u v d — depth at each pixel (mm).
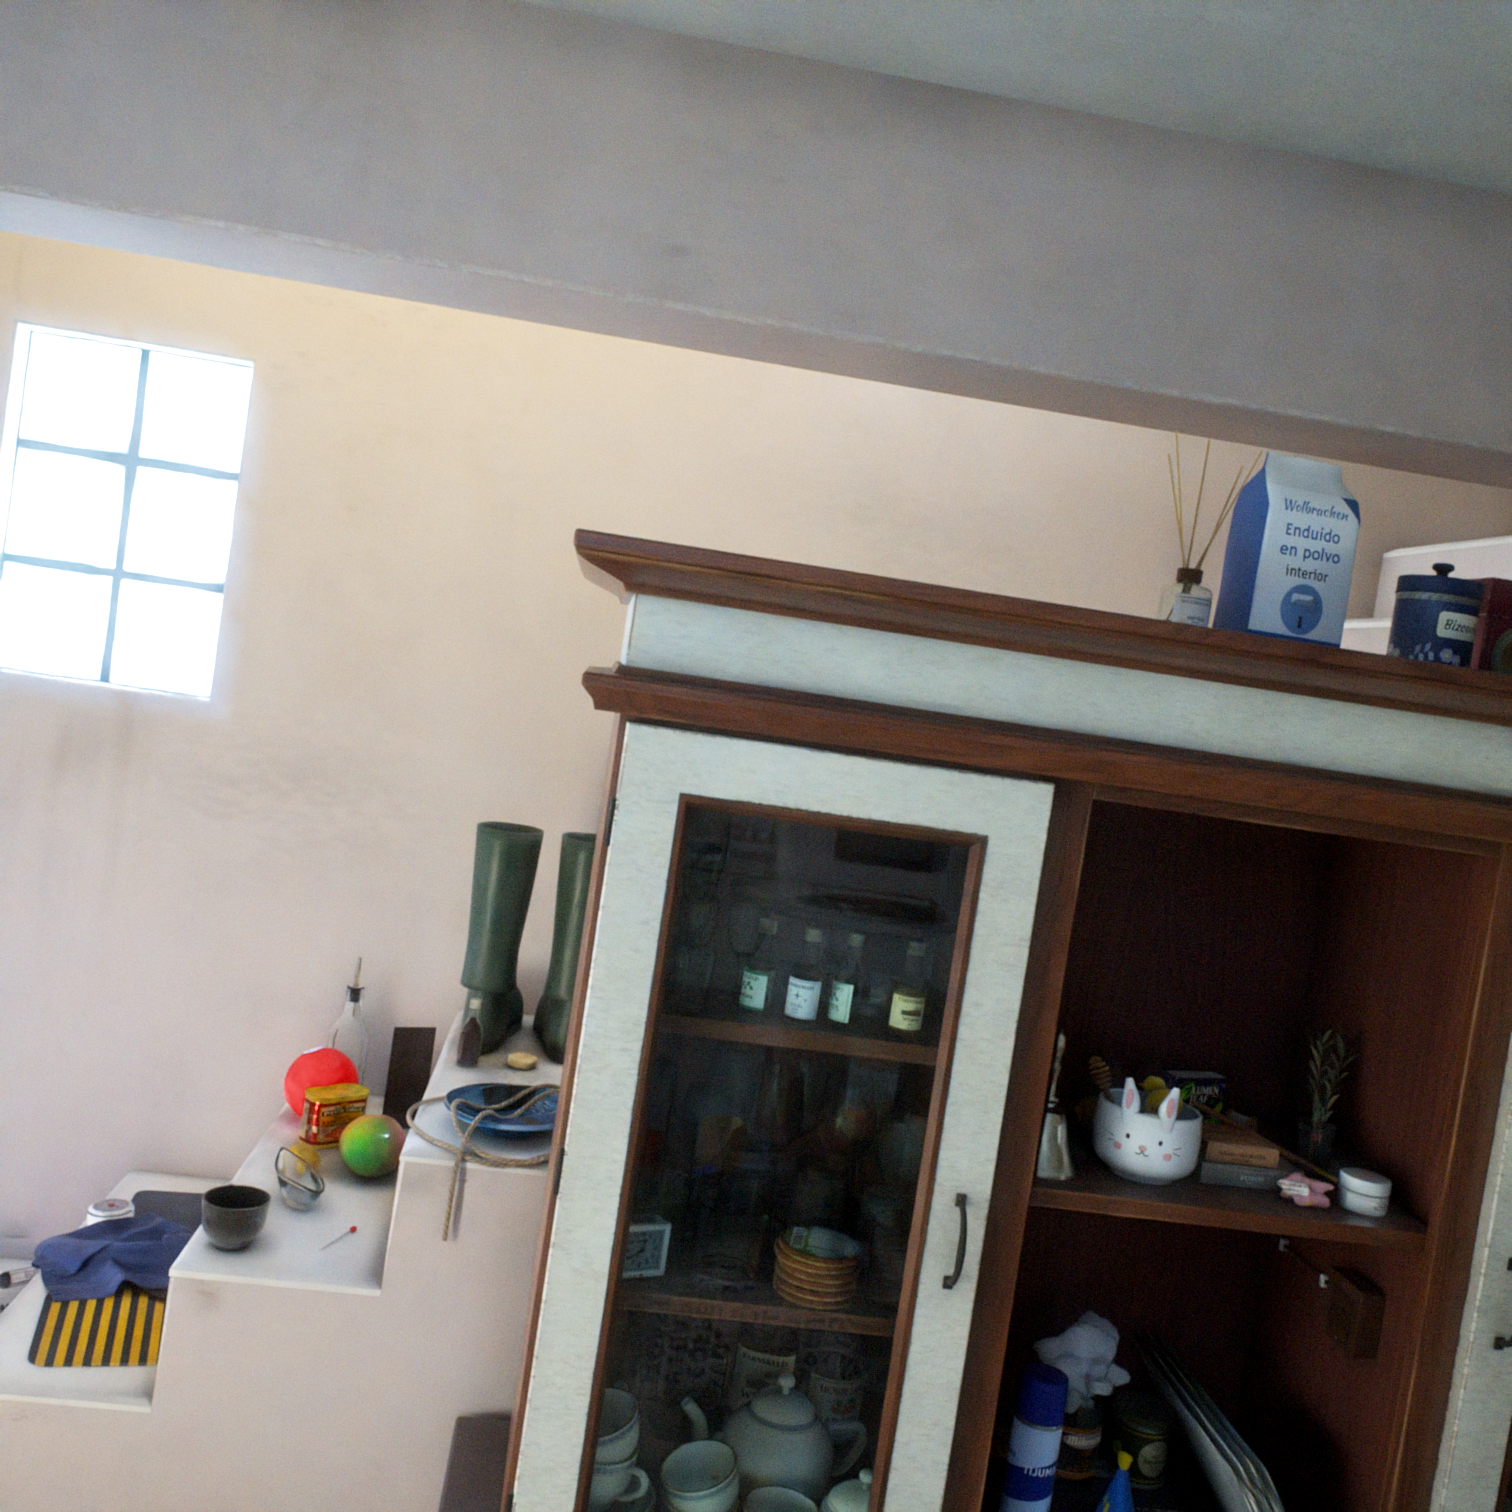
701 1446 1675
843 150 1661
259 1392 1909
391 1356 1923
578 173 1635
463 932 2666
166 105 1590
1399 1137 1727
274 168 1604
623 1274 1571
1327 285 1724
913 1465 1537
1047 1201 1578
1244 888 1971
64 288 2536
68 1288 2145
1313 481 1758
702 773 1473
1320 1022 1939
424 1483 1937
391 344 2593
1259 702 1541
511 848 2356
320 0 1599
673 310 1663
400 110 1613
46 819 2585
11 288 2528
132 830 2600
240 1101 2646
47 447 2609
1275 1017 1986
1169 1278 1994
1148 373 1710
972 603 1437
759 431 2663
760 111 1650
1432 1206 1615
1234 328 1716
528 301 1728
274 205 1607
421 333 2596
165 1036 2627
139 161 1591
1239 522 1768
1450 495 2794
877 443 2684
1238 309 1715
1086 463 2723
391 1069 2487
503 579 2635
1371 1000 1826
